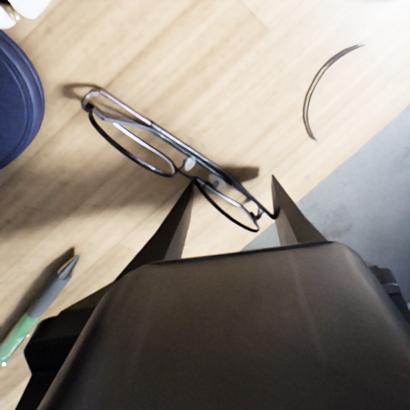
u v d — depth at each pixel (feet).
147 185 0.484
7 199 0.424
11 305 0.500
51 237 0.470
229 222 0.571
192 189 0.474
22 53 0.348
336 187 5.021
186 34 0.407
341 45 0.487
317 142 0.555
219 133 0.485
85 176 0.446
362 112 0.559
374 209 5.593
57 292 0.476
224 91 0.458
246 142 0.507
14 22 0.252
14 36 0.349
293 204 0.439
